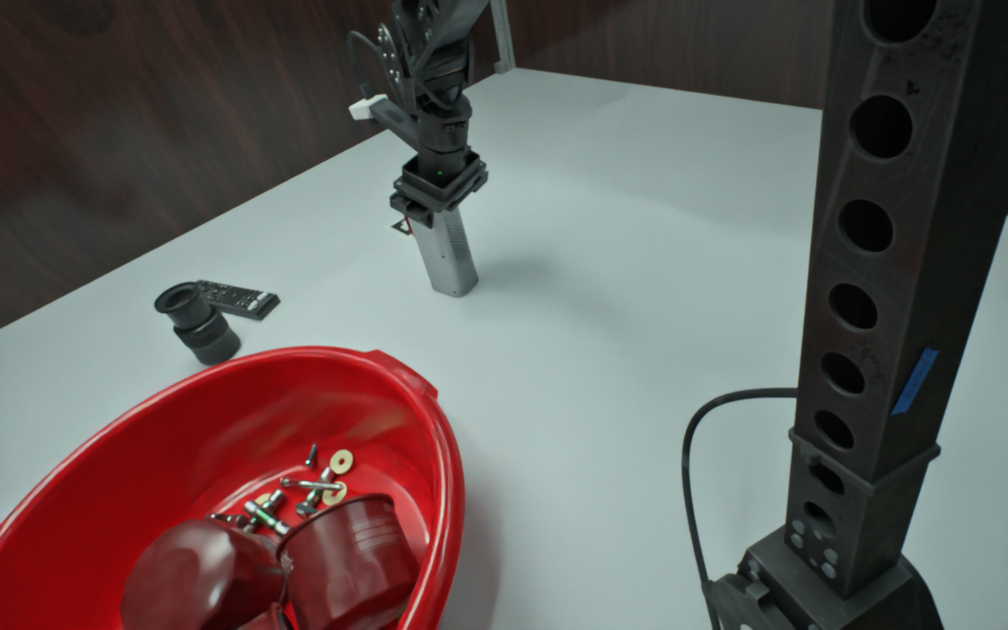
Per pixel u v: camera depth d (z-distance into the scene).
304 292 0.835
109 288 0.943
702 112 1.086
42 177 0.867
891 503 0.194
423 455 0.483
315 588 0.380
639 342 0.641
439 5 0.384
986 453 0.474
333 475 0.558
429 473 0.489
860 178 0.136
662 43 1.153
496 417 0.592
